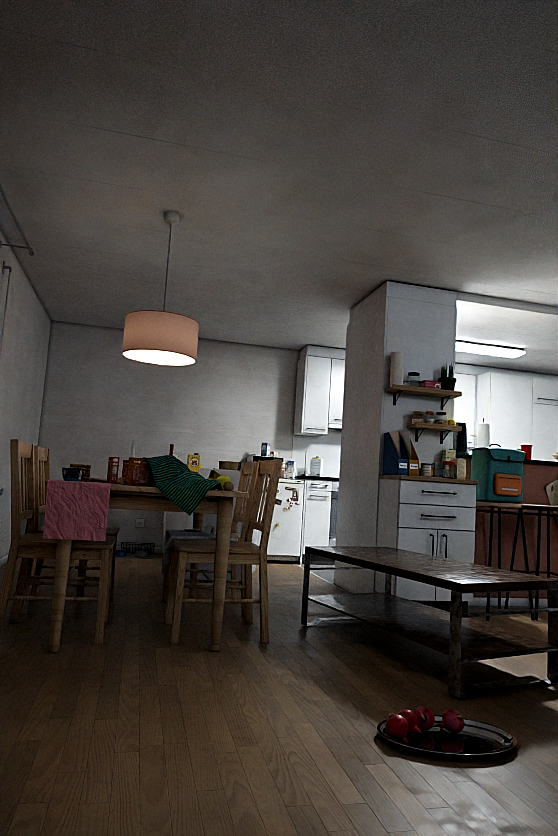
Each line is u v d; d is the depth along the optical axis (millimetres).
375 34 1961
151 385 6145
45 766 1524
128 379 6094
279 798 1441
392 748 1762
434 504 3771
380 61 2082
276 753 1681
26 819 1288
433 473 3909
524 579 2490
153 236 3720
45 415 5865
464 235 3425
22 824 1269
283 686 2246
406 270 4020
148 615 3259
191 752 1654
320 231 3494
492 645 2436
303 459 6465
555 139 2466
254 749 1698
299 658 2625
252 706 2024
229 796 1435
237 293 4736
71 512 2460
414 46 2003
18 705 1906
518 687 2412
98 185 3107
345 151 2651
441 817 1401
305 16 1904
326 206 3179
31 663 2327
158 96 2350
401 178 2848
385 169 2778
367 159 2703
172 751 1653
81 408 5954
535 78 2118
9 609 3194
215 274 4332
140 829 1278
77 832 1253
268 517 2902
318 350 6287
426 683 2389
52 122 2571
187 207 3294
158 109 2433
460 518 3807
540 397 6610
